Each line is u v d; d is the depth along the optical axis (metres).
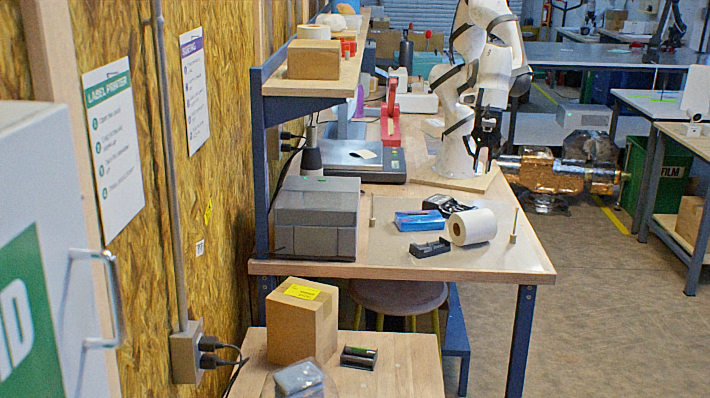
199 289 1.346
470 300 3.264
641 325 3.077
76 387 0.499
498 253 1.730
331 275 1.654
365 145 2.421
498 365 2.752
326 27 1.745
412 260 1.680
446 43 11.571
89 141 0.806
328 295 1.505
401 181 2.212
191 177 1.260
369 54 3.983
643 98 4.184
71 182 0.480
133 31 0.938
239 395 1.432
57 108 0.457
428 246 1.744
